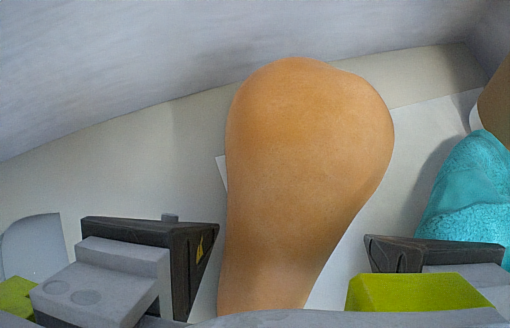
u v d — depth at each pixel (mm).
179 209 148
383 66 201
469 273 62
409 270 76
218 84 175
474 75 215
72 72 121
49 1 85
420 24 189
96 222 73
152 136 161
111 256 65
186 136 163
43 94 121
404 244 83
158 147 159
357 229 153
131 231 72
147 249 70
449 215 125
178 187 152
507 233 121
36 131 139
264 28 149
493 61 208
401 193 164
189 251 89
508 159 157
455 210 126
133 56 131
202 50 146
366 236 125
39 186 141
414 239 96
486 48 210
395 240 92
